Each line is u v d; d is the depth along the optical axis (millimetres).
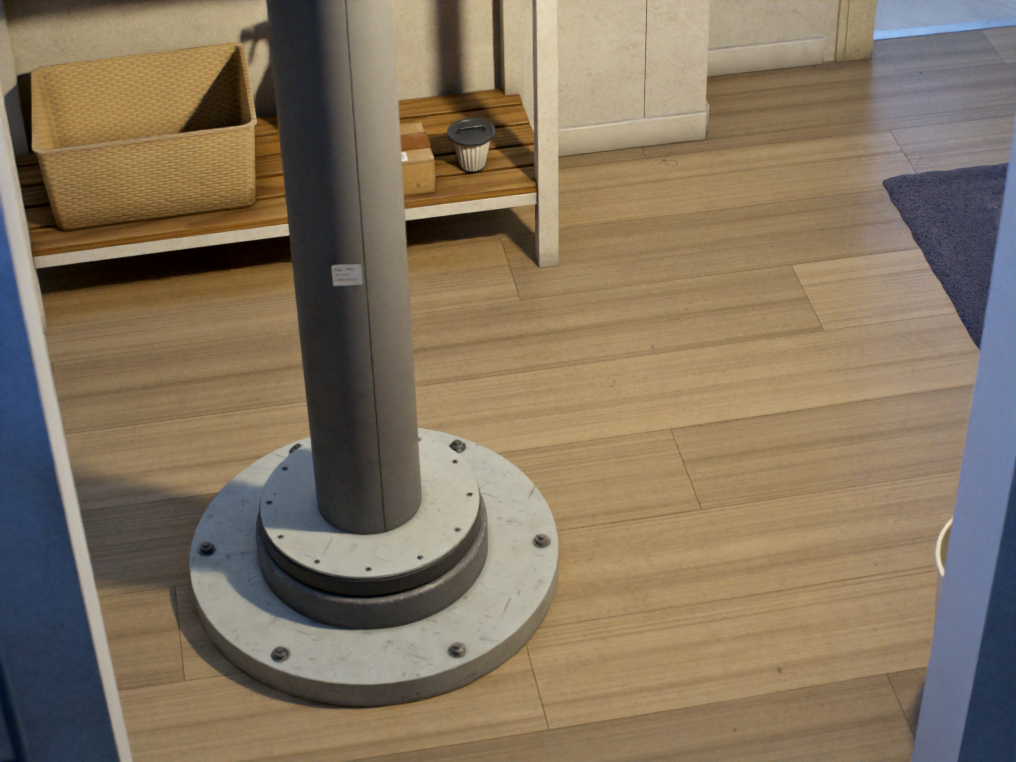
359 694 2816
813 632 2926
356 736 2792
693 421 3285
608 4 3702
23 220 3339
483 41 3700
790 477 3179
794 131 3933
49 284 3597
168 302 3550
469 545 2914
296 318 3508
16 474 1866
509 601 2920
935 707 2466
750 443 3242
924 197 3751
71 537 1929
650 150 3889
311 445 2861
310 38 2391
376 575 2832
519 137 3618
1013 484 2128
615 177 3820
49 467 1868
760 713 2811
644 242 3661
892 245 3643
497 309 3518
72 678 2042
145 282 3595
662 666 2882
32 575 1946
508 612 2903
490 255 3638
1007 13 4278
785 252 3631
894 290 3541
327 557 2860
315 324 2675
